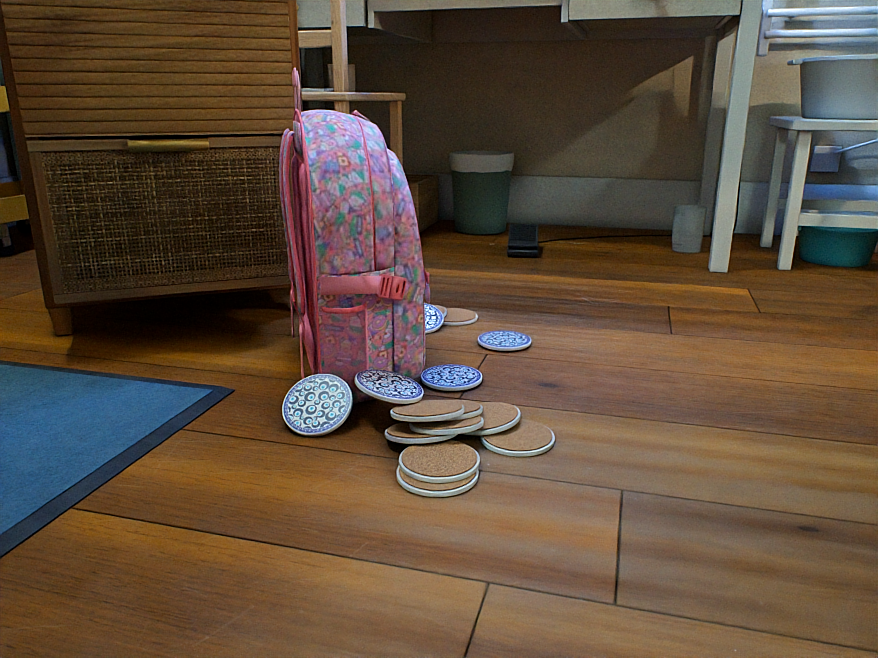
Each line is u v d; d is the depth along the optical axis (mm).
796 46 2202
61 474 849
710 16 1687
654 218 2455
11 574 682
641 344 1315
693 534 743
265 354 1266
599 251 2110
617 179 2456
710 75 2290
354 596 651
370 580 673
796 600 646
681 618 624
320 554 711
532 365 1213
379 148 1007
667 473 864
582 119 2436
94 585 666
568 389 1113
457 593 655
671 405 1055
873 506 794
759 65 2244
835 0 2139
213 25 1171
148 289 1257
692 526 757
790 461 892
